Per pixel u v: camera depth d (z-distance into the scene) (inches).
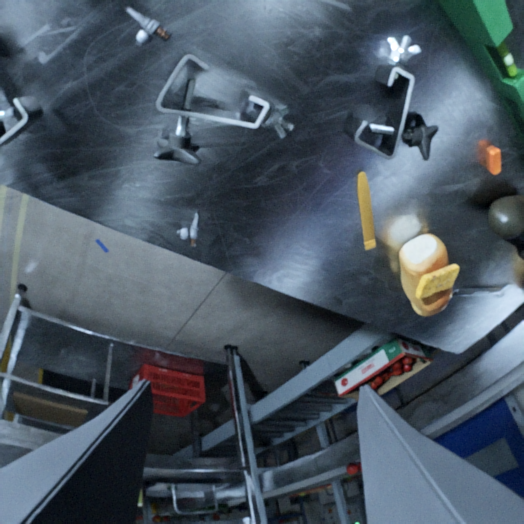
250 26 8.81
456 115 12.11
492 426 110.74
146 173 11.92
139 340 71.25
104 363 65.64
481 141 13.24
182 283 60.67
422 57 10.11
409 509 2.18
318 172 13.33
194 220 13.64
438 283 16.42
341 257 17.30
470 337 30.19
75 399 48.52
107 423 2.83
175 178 12.34
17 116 8.89
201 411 107.63
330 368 54.37
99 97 9.43
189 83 9.11
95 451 2.43
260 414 65.09
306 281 18.16
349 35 9.38
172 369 71.59
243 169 12.64
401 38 9.52
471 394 32.32
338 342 88.36
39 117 8.55
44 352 59.61
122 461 2.91
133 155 11.28
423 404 37.36
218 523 45.89
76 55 8.15
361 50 9.82
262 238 15.36
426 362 55.21
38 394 46.08
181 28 8.45
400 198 15.08
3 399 46.63
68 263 51.88
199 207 13.51
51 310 59.21
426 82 10.91
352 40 9.53
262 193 13.60
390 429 2.93
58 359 62.15
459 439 121.84
